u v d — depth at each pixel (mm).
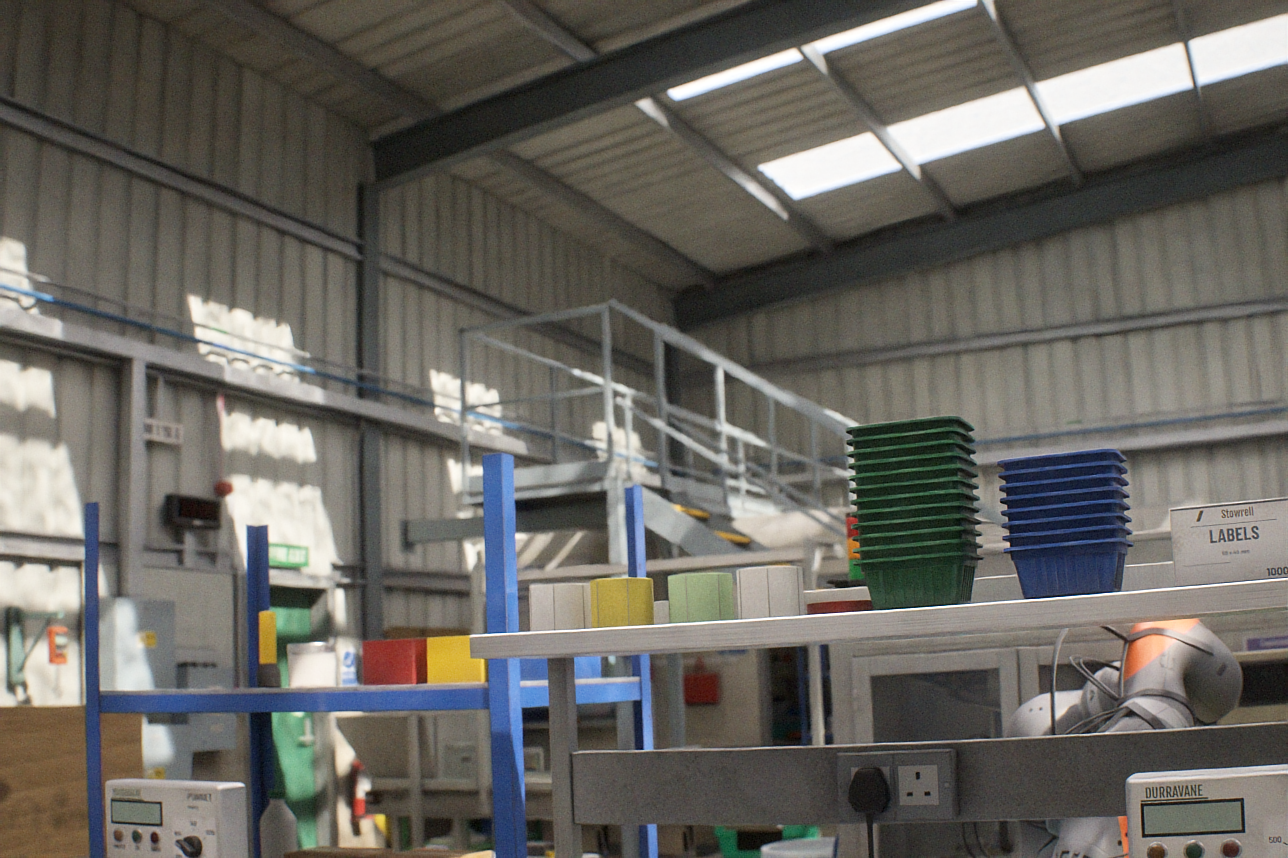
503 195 12701
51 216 7847
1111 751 1662
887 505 1670
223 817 2009
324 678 2628
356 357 10504
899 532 1653
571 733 1972
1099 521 1563
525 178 11932
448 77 10340
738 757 1861
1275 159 13287
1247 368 13353
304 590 9809
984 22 10620
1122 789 1651
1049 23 10792
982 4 9970
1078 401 14054
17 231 7599
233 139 9458
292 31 9157
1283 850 1416
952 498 1641
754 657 10620
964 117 12458
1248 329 13417
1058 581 1583
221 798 2012
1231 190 13634
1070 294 14215
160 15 8734
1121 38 11158
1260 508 1501
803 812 1814
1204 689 2298
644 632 1714
